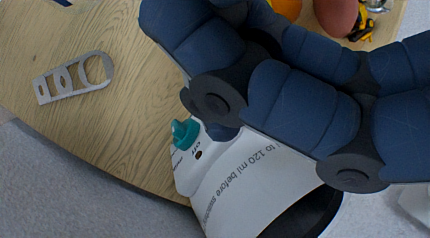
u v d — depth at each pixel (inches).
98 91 5.77
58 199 4.90
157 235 7.19
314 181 2.97
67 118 5.58
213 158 4.13
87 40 5.00
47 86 4.82
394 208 5.16
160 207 9.20
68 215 4.74
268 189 2.99
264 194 2.98
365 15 7.24
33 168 4.85
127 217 6.93
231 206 3.20
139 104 6.50
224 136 3.12
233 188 3.39
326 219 4.64
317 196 5.36
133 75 6.06
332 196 4.67
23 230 2.87
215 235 3.34
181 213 9.96
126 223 6.59
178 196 8.57
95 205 6.15
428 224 3.44
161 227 7.85
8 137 4.54
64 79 5.10
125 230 6.21
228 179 3.61
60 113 5.41
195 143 4.77
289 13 6.03
